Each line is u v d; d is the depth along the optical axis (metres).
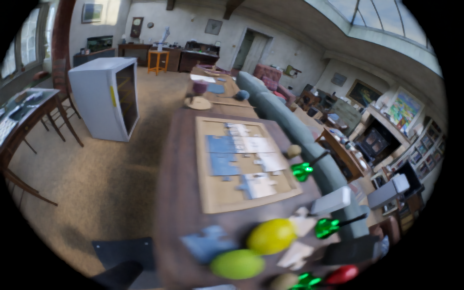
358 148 2.477
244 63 5.736
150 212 0.654
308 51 3.622
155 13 2.327
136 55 3.154
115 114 0.854
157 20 2.511
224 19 2.793
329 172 0.343
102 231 0.349
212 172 0.266
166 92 2.201
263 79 2.453
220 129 0.412
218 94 0.850
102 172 0.752
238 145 0.362
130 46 2.634
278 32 3.142
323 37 2.452
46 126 0.645
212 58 3.232
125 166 0.898
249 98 1.070
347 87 3.204
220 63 3.823
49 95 0.373
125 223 0.499
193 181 0.245
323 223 0.166
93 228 0.326
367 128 2.411
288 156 0.372
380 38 0.716
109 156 0.905
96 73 0.585
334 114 2.999
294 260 0.093
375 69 1.758
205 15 2.645
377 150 1.849
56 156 0.576
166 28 2.235
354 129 2.609
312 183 0.299
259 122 0.522
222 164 0.292
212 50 3.456
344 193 0.168
